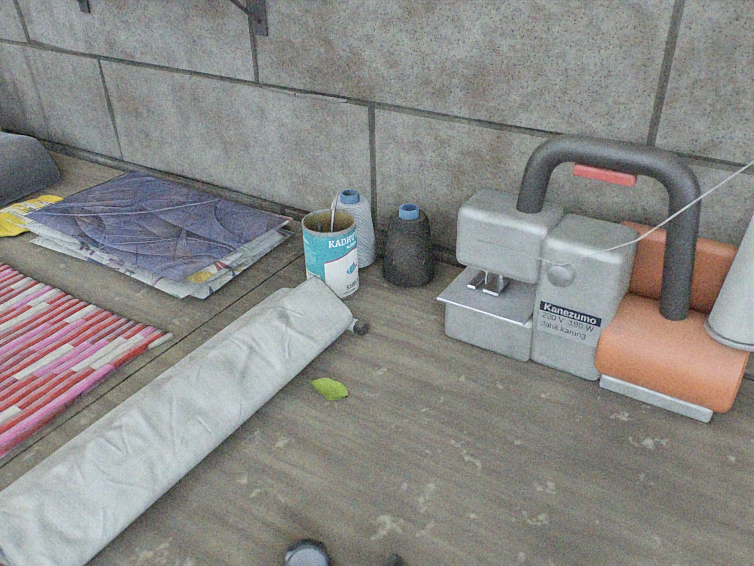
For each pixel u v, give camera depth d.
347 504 0.639
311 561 0.557
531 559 0.585
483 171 0.935
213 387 0.693
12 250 1.081
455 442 0.705
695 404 0.718
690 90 0.746
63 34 1.286
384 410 0.748
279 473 0.673
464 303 0.809
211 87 1.142
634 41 0.753
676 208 0.655
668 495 0.641
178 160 1.279
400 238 0.920
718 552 0.587
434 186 0.991
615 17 0.751
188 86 1.171
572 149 0.684
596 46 0.777
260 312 0.830
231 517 0.629
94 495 0.582
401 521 0.621
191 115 1.201
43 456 0.699
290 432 0.722
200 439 0.657
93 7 1.206
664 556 0.585
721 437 0.703
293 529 0.616
